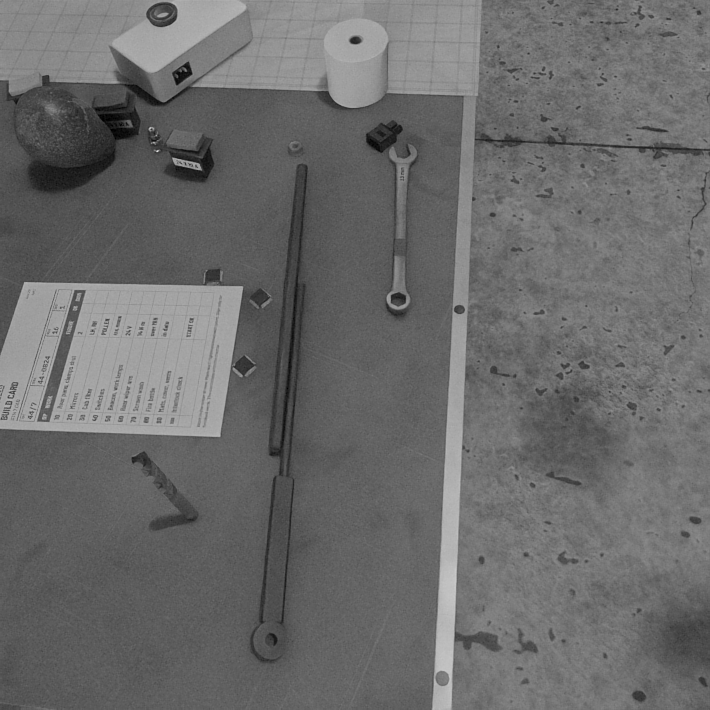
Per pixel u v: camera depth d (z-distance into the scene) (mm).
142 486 559
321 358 604
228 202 691
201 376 601
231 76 774
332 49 699
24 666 501
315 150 717
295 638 499
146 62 730
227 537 536
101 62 797
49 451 578
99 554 536
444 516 533
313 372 598
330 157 711
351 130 727
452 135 715
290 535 534
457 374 588
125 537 541
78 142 668
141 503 553
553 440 1478
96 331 629
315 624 503
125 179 714
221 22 753
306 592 514
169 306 637
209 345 615
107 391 600
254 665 493
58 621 514
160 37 747
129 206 697
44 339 628
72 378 608
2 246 682
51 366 615
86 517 550
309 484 552
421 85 750
